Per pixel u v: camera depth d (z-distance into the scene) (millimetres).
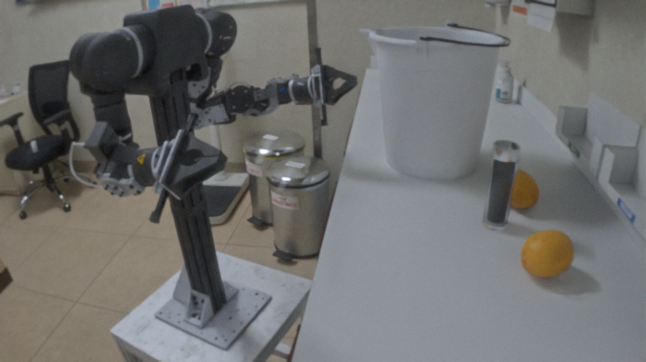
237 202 2614
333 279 630
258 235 2277
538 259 565
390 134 927
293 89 931
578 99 948
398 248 693
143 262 2071
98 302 1781
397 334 523
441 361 476
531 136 1131
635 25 642
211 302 1049
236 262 1292
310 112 2673
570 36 966
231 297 1130
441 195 846
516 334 500
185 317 1043
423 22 1830
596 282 567
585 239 672
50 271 1978
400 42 774
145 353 955
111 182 579
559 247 559
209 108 989
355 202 836
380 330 531
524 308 541
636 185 666
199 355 953
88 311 1721
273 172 1950
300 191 1903
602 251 634
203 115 1004
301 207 1942
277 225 2044
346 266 657
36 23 2627
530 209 778
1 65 2836
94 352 1499
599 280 570
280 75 2590
